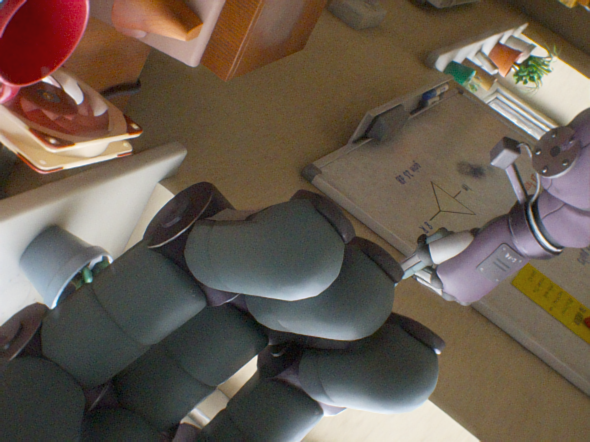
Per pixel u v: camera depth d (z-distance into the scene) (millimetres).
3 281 780
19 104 601
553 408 969
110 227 911
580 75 2700
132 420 132
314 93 1395
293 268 100
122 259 120
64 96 648
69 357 120
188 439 141
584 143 652
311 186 1117
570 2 2750
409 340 117
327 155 1183
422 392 117
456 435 859
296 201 103
